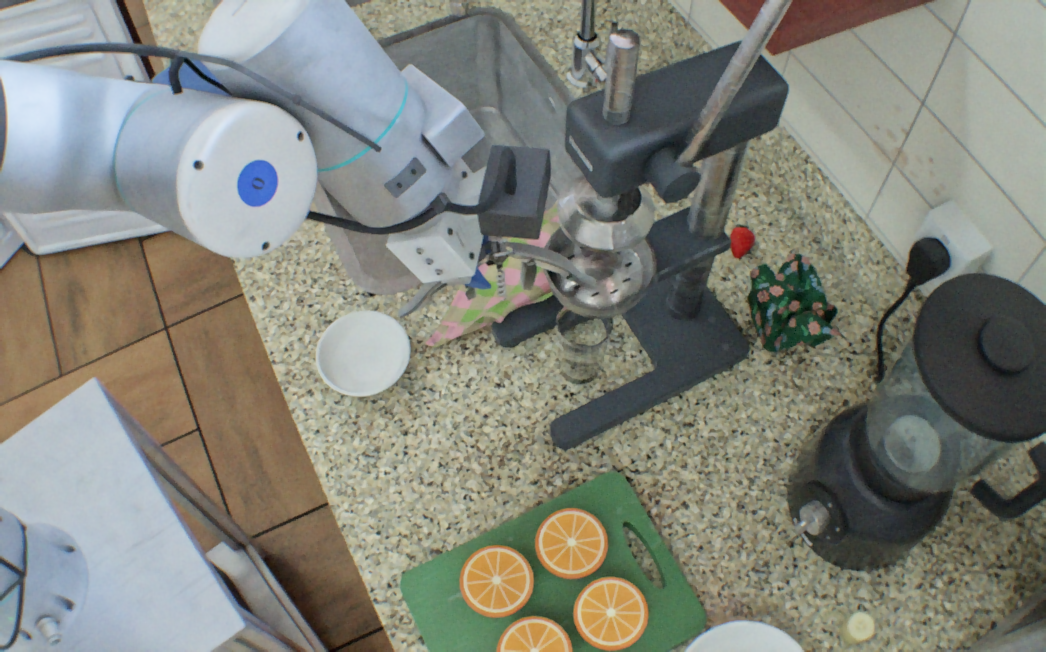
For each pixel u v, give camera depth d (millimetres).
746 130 703
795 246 1108
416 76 650
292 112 544
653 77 684
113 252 2211
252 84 524
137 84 590
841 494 807
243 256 536
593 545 856
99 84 558
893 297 1004
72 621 920
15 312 2118
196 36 1333
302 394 1007
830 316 1037
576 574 841
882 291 1020
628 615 819
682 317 1013
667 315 1022
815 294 1030
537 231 645
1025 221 764
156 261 2194
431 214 648
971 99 768
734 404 995
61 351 2058
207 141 492
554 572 843
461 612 859
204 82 1267
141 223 2182
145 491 1012
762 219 1130
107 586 949
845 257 1067
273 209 537
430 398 1003
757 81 683
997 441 587
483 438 978
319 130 559
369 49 560
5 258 2180
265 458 1916
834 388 1003
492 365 1024
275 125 522
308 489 1879
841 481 806
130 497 1008
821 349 1030
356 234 1373
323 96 541
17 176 497
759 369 1018
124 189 564
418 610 860
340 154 578
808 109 1030
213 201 504
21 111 487
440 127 604
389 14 1344
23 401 1985
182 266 2184
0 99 472
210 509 1475
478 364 1025
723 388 1006
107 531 985
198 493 1410
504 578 840
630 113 656
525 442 975
